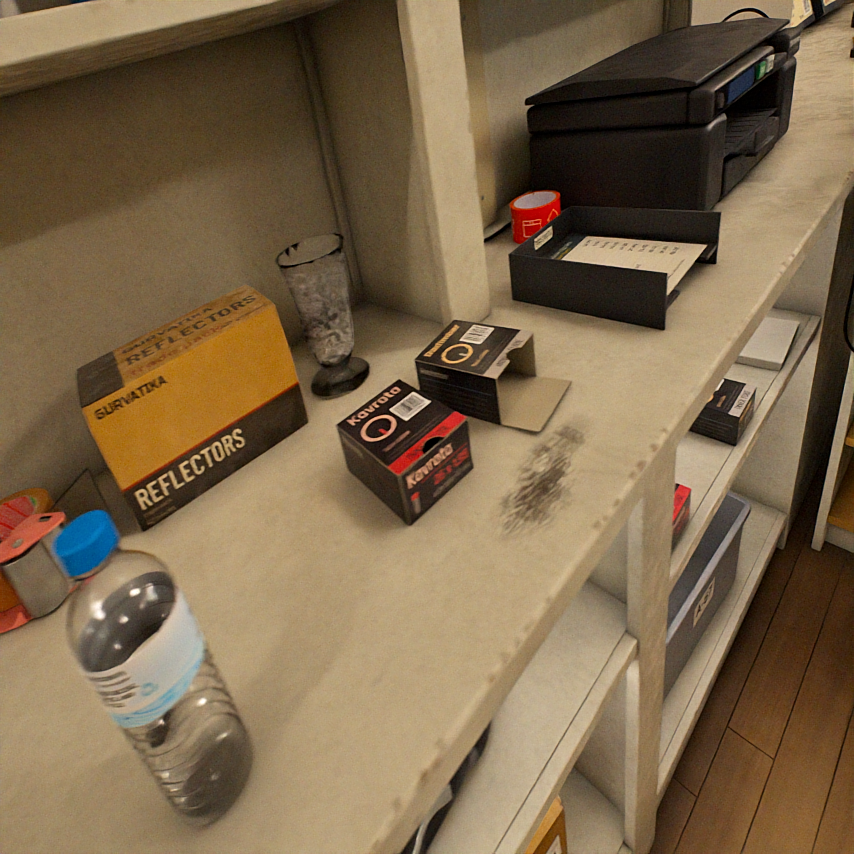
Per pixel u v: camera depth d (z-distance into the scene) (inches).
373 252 33.19
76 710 16.30
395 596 16.69
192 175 27.24
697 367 21.84
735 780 39.96
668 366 22.36
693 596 38.98
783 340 40.52
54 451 25.47
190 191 27.34
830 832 36.47
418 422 19.99
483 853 21.15
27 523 20.14
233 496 22.74
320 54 29.55
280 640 16.46
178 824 13.02
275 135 29.86
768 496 52.24
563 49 46.24
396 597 16.65
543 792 22.24
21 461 24.62
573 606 28.46
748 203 33.16
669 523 25.49
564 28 45.74
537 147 38.92
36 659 18.30
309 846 11.98
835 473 48.31
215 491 23.34
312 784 12.98
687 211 28.14
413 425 19.92
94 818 13.63
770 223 30.30
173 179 26.66
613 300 25.81
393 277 32.56
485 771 23.39
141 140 25.33
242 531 20.85
